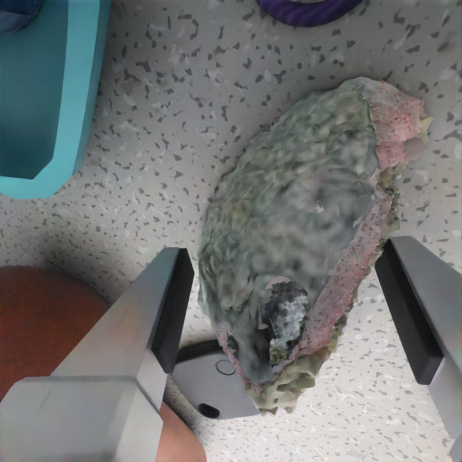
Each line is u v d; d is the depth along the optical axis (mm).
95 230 131
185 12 88
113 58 98
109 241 132
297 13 79
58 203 129
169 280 73
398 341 119
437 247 100
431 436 135
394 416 136
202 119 99
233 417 151
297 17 79
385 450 146
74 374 57
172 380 163
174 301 70
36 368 102
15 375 100
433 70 81
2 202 136
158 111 102
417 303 59
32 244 143
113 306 68
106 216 126
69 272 146
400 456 145
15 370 100
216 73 93
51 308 110
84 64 79
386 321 116
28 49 99
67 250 140
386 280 70
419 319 57
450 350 51
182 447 159
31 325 105
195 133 102
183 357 143
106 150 113
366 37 81
